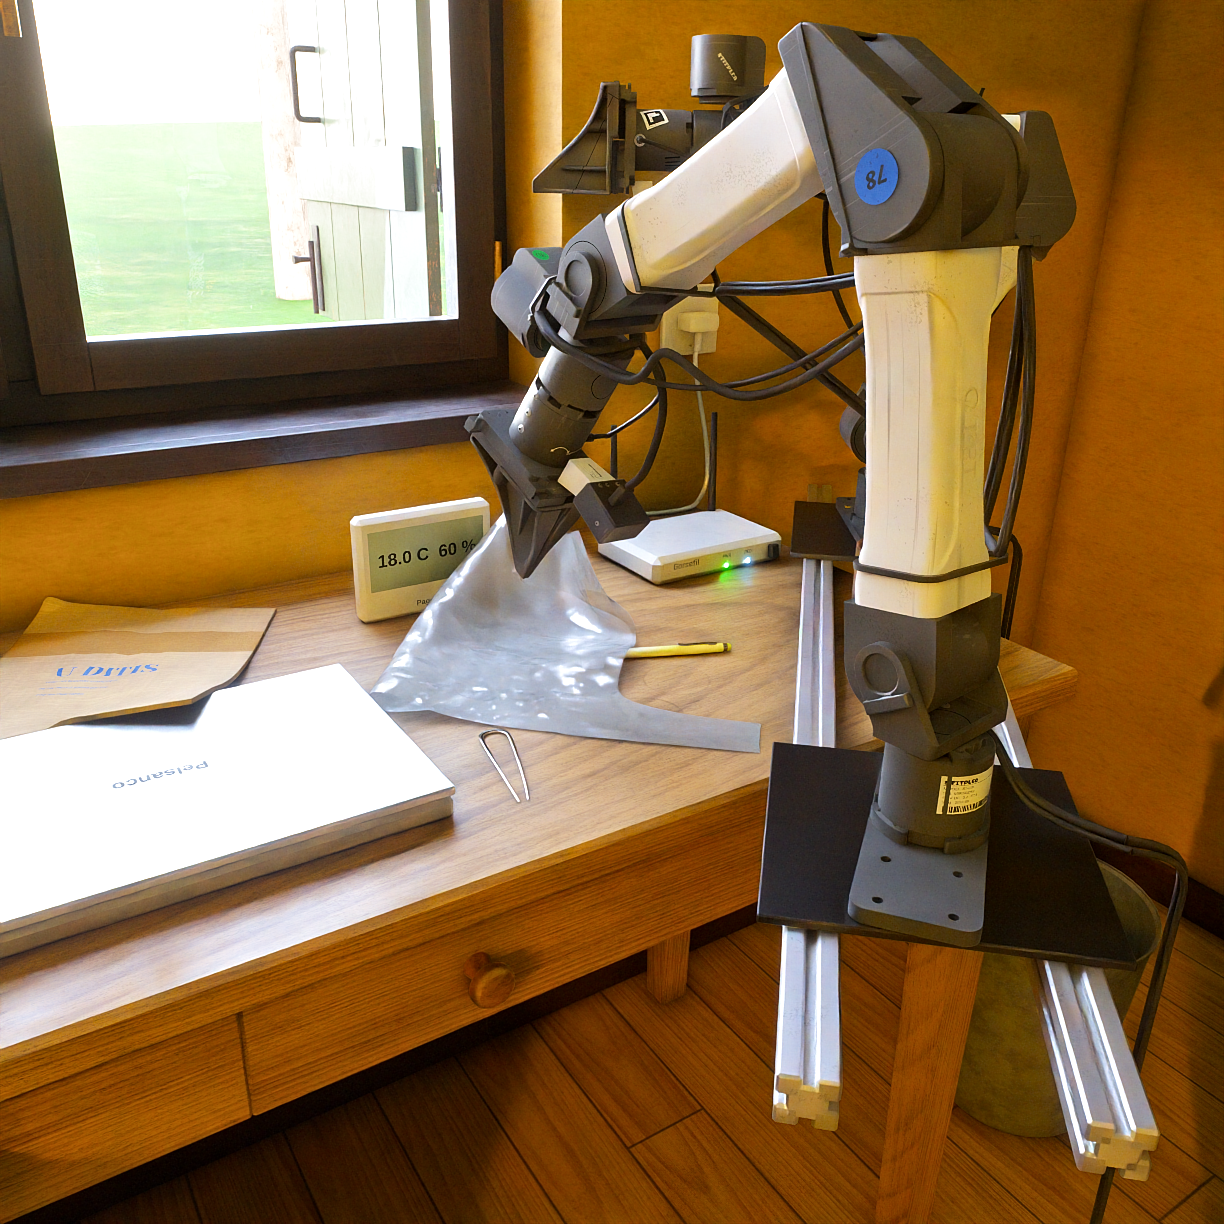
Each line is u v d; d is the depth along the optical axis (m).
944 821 0.626
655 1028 1.562
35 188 1.006
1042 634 1.963
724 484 1.457
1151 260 1.666
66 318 1.054
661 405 0.779
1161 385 1.690
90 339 1.082
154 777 0.730
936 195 0.523
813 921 0.587
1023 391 0.592
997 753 0.668
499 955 0.735
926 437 0.574
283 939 0.621
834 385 0.791
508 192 1.290
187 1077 0.631
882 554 0.609
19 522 1.003
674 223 0.676
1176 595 1.734
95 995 0.577
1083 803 1.957
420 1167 1.339
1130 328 1.715
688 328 1.304
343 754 0.763
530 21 1.180
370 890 0.664
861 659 0.620
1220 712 1.708
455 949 0.712
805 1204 1.301
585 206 1.213
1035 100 1.543
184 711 0.819
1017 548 1.208
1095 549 1.840
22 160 0.993
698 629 1.047
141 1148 0.630
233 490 1.101
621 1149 1.369
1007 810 0.692
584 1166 1.345
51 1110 0.591
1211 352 1.616
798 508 1.300
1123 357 1.734
